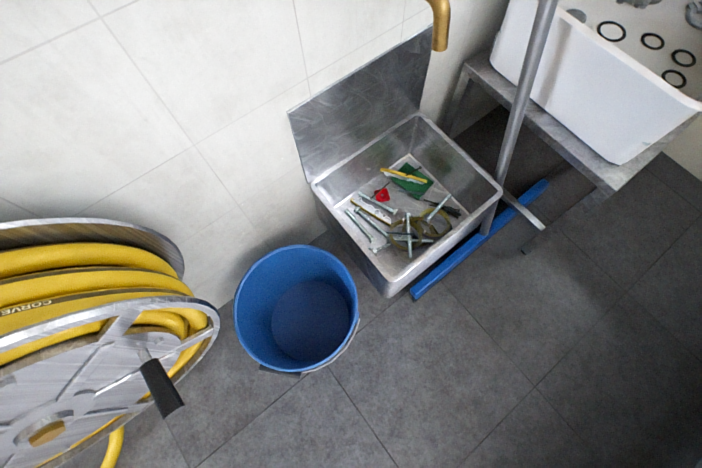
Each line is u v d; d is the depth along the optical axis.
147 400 0.660
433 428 0.908
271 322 1.003
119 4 0.333
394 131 0.875
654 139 0.625
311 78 0.570
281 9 0.445
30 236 0.388
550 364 0.966
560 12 0.607
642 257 1.080
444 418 0.916
